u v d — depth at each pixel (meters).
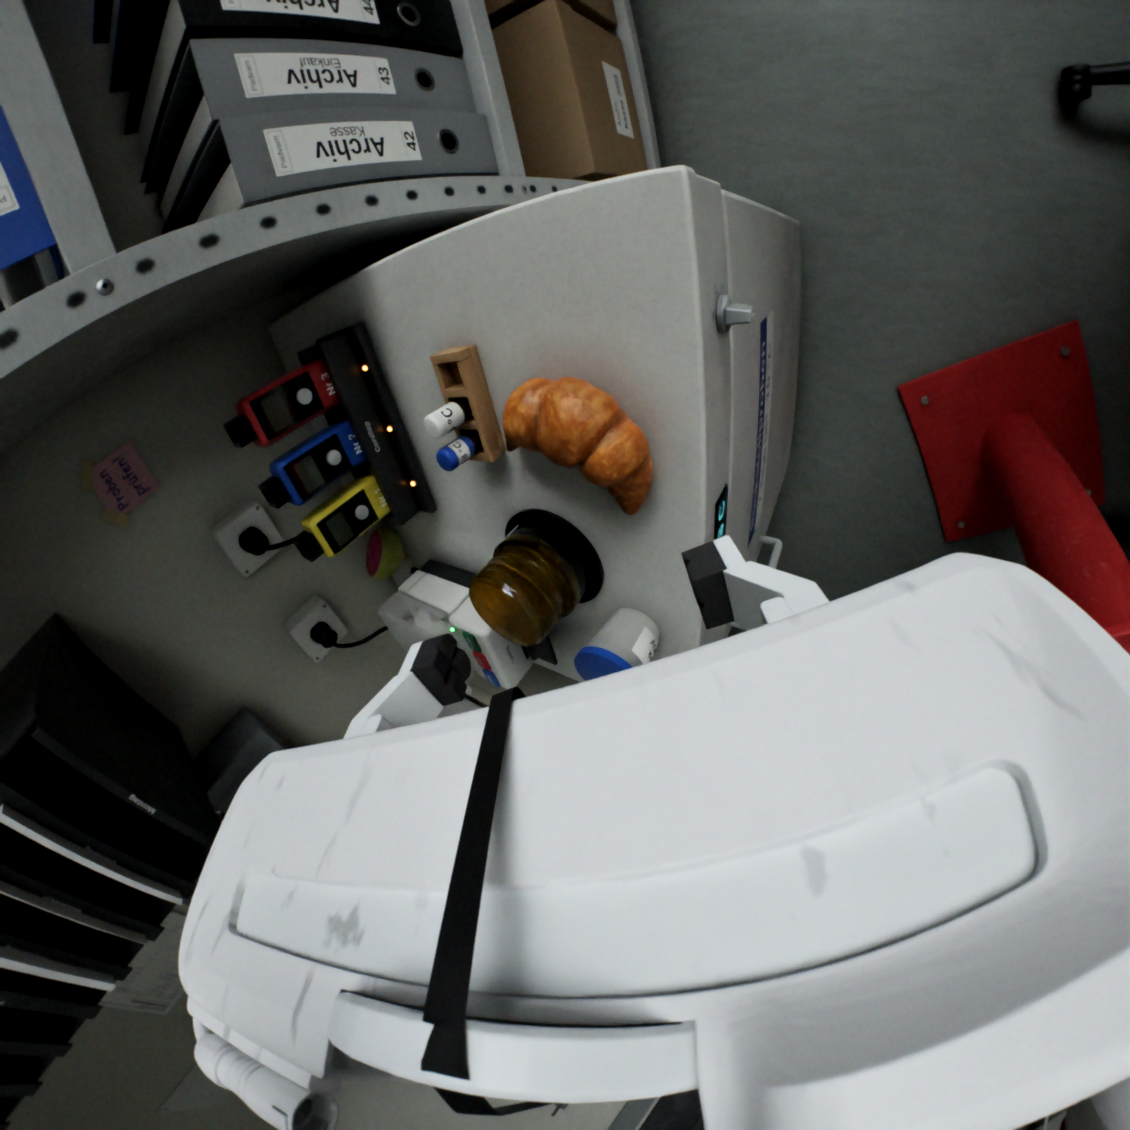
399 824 0.067
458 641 0.538
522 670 0.543
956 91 0.277
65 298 0.121
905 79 0.314
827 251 0.644
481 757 0.068
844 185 0.530
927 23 0.217
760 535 0.670
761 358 0.390
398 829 0.066
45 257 0.114
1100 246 0.278
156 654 0.445
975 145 0.325
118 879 0.212
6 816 0.133
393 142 0.266
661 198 0.171
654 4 0.402
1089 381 0.426
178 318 0.274
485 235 0.235
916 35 0.243
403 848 0.063
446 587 0.534
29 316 0.106
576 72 0.395
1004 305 0.483
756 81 0.458
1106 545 0.297
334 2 0.148
